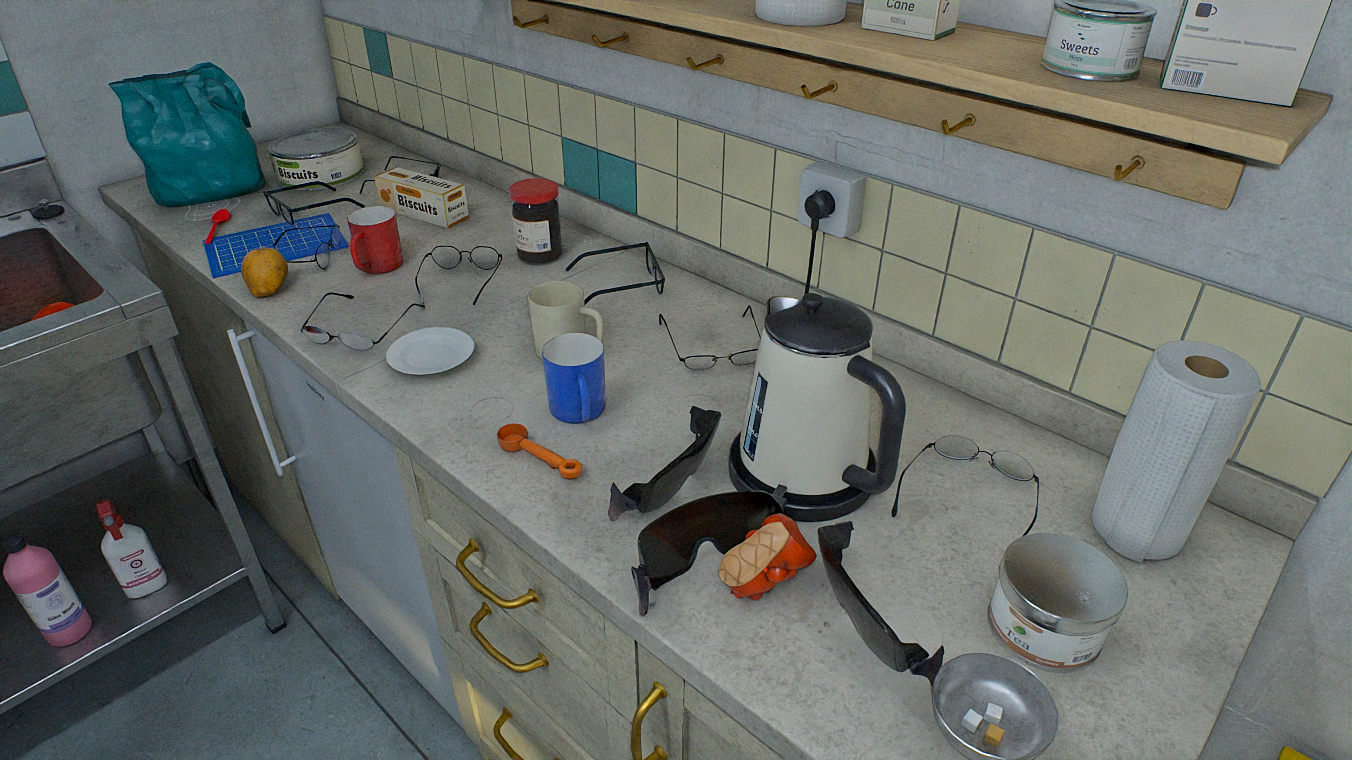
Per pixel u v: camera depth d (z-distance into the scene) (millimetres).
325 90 2117
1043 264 1033
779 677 805
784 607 875
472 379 1213
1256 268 874
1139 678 801
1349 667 976
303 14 2000
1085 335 1034
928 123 1047
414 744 1713
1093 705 777
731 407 1159
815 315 923
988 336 1130
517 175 1722
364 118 2079
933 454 1078
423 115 1894
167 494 1994
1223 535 957
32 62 1643
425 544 1286
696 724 921
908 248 1160
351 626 1958
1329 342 847
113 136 1807
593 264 1508
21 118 1662
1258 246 864
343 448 1435
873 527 971
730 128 1300
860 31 929
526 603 1056
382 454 1303
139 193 1788
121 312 1396
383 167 1901
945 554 936
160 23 1785
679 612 870
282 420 1646
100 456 2064
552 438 1103
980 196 1062
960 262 1113
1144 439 863
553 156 1626
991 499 1009
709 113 1316
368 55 1952
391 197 1675
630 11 1071
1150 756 733
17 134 1668
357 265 1428
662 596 887
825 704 781
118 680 1824
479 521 1089
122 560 1668
